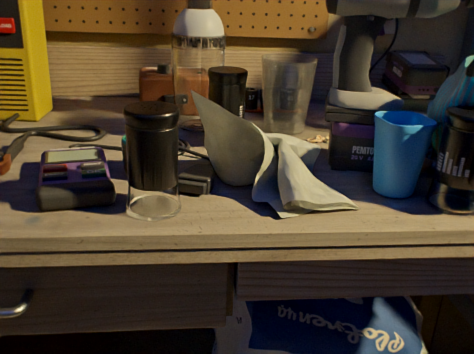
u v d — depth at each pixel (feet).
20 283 1.912
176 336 4.350
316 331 2.885
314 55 3.445
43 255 1.699
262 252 1.789
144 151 1.699
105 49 3.279
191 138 2.666
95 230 1.715
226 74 2.344
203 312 2.058
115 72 3.344
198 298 2.028
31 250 1.680
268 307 2.874
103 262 1.735
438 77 2.944
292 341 2.841
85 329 2.028
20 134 2.606
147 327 2.057
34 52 2.709
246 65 3.421
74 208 1.851
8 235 1.659
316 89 3.541
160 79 2.924
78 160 2.079
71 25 3.190
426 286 2.131
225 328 3.532
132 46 3.357
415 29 3.519
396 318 3.109
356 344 2.970
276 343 2.820
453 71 3.672
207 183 1.997
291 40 3.456
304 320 2.896
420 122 2.061
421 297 4.454
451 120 1.850
